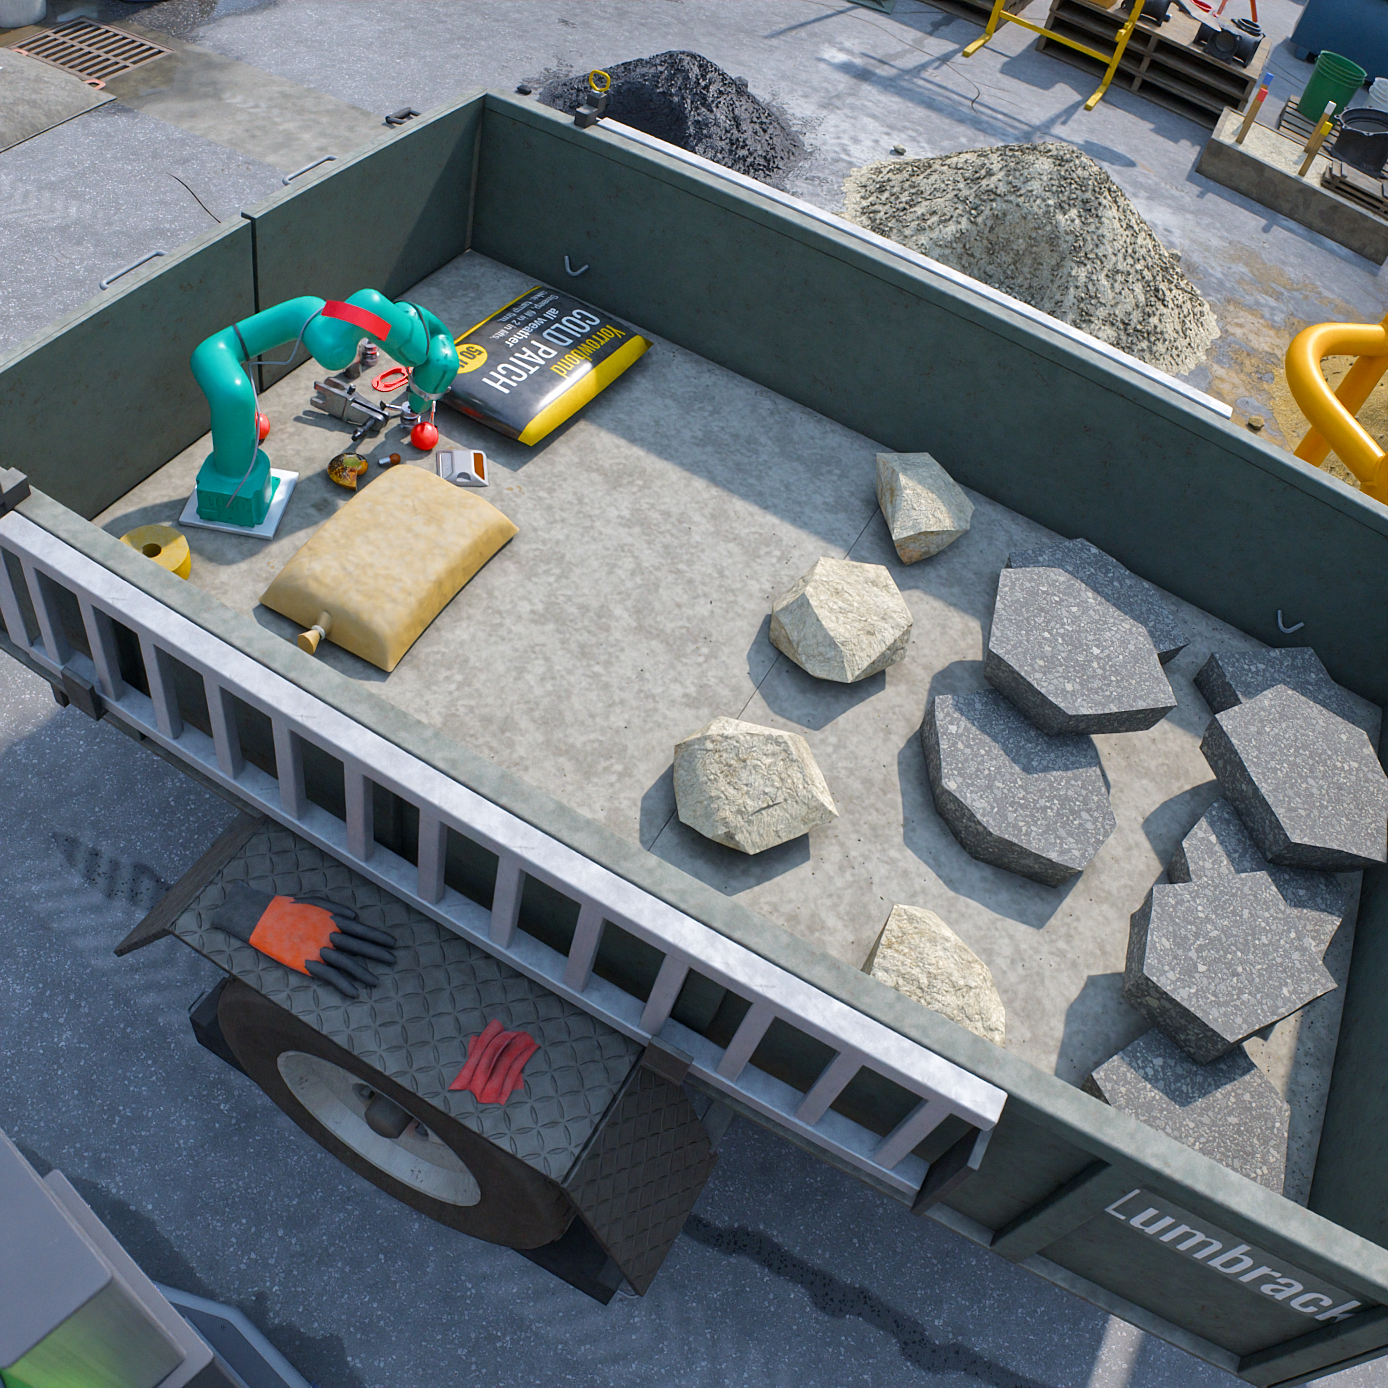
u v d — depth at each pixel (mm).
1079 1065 1855
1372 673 2509
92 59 4511
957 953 1787
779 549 2461
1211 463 2396
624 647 2213
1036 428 2541
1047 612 2238
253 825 1757
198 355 2062
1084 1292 1620
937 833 2090
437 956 1641
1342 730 2210
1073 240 4368
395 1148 2001
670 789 2037
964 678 2338
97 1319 768
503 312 2658
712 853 1974
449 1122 1627
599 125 2606
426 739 1493
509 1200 1718
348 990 1563
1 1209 754
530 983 1645
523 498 2406
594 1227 1540
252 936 1580
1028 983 1934
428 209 2675
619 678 2165
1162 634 2408
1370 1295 1287
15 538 1550
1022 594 2255
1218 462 2387
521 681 2117
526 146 2667
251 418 2088
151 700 1730
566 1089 1560
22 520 1572
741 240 2580
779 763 1926
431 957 1639
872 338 2589
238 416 2056
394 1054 1541
